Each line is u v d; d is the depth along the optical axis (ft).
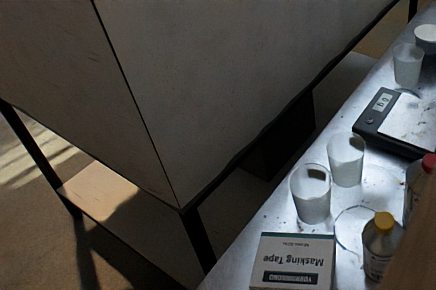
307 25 4.213
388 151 3.582
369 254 2.548
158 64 2.756
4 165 7.465
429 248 1.095
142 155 3.129
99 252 6.071
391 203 3.170
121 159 3.403
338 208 3.152
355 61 8.333
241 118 3.691
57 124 3.896
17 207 6.743
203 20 3.002
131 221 5.613
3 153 7.698
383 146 3.566
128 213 5.714
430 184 1.256
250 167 6.075
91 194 5.988
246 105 3.692
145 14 2.568
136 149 3.125
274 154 5.955
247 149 3.938
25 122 8.347
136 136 2.991
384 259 2.508
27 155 7.637
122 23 2.454
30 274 5.845
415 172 2.714
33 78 3.538
